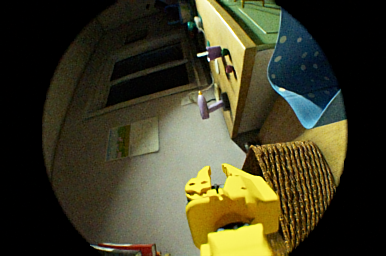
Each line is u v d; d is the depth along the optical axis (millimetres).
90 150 994
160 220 694
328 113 113
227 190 91
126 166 876
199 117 947
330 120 123
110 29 2181
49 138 1031
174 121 970
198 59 1223
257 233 51
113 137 1001
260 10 441
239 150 792
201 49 1232
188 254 599
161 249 626
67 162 987
